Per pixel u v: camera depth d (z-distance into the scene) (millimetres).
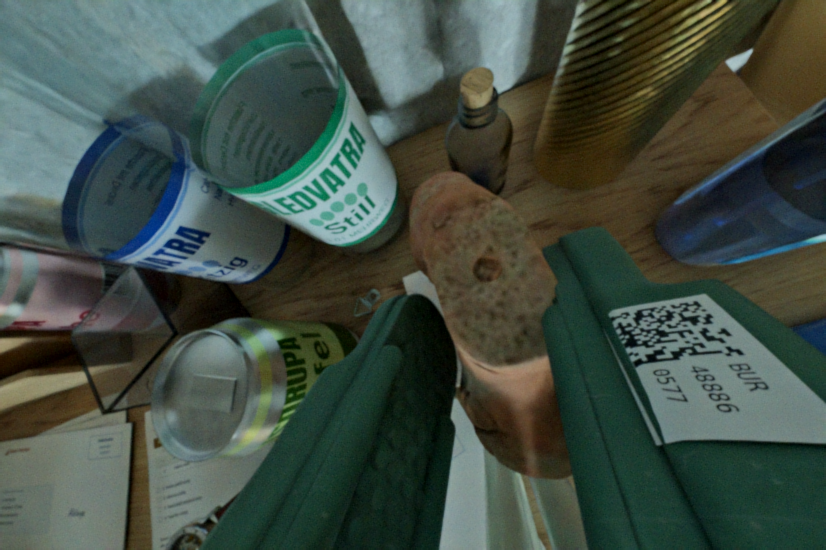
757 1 84
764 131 171
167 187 128
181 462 242
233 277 192
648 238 178
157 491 244
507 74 213
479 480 163
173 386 120
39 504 276
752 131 173
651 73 107
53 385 262
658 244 175
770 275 157
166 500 239
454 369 71
